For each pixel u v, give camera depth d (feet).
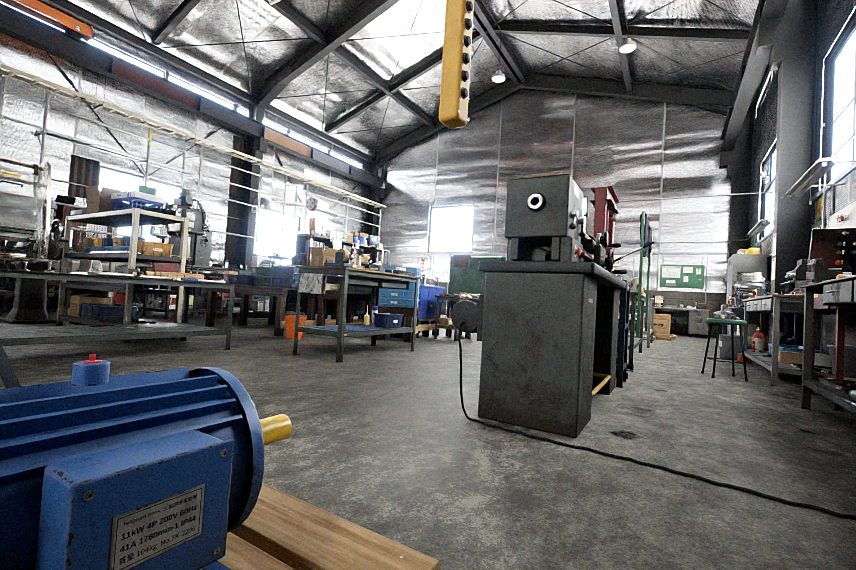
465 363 12.872
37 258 9.475
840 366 9.357
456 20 3.385
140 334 10.616
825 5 17.748
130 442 1.804
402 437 5.813
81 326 11.327
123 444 1.780
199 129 35.799
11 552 1.471
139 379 2.322
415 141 52.455
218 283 12.298
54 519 1.453
